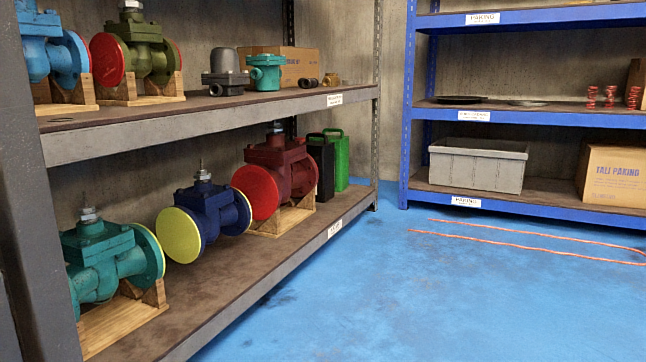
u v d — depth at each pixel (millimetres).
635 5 1497
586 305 1246
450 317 1194
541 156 2208
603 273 1434
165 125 813
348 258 1568
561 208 1767
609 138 2053
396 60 2424
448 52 2287
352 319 1190
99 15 1199
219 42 1664
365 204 1935
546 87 2120
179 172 1548
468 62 2254
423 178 2210
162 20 1401
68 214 1183
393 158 2580
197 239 1113
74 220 1201
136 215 1395
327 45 2524
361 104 2587
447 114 1882
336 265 1514
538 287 1349
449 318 1189
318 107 1393
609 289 1332
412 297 1299
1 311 398
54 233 436
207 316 1004
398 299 1289
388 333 1126
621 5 1514
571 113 1666
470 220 1938
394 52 2418
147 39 933
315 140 1895
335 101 1508
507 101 2095
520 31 2091
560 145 2155
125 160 1332
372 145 2028
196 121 888
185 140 1558
